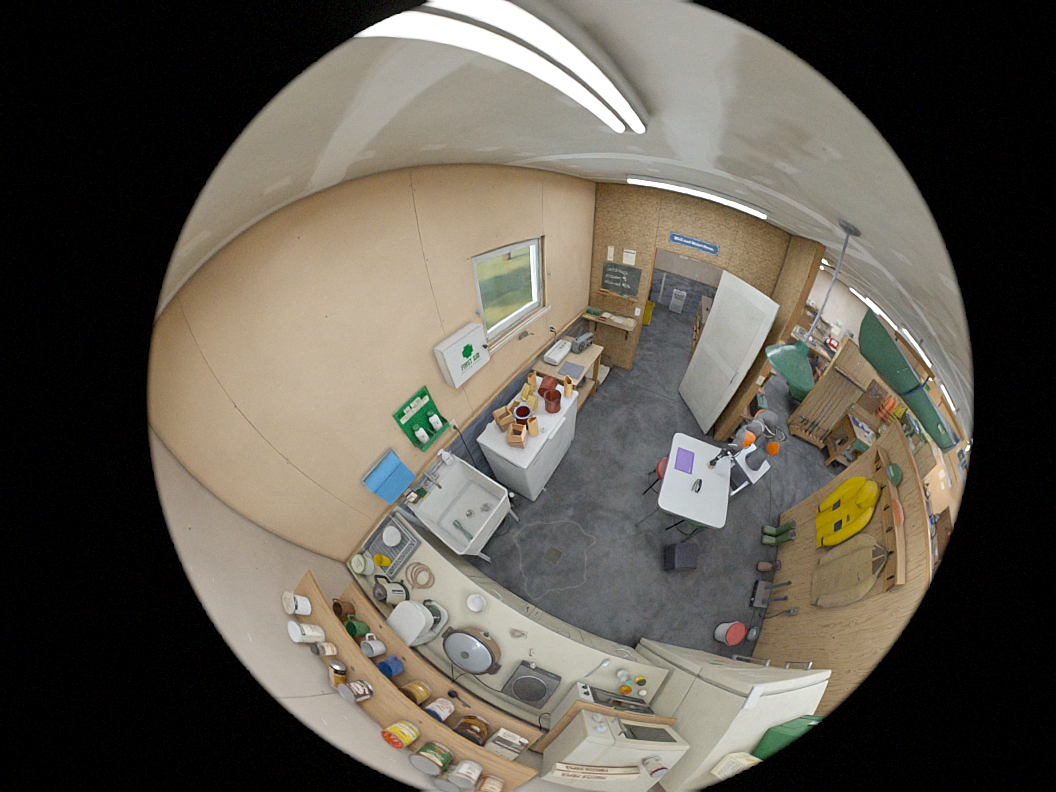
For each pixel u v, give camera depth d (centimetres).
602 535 209.1
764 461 196.5
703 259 215.5
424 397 138.6
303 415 65.6
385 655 38.8
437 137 38.7
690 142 40.0
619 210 225.4
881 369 75.7
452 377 142.6
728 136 25.4
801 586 93.3
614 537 207.1
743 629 99.8
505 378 221.5
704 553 184.0
